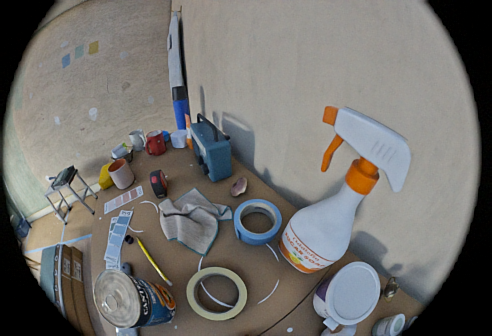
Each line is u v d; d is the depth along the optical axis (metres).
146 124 1.331
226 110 0.498
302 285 0.152
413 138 0.082
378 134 0.066
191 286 0.142
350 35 0.107
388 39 0.060
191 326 0.085
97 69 0.668
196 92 0.721
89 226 0.690
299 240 0.156
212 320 0.102
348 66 0.138
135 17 0.621
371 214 0.162
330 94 0.186
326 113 0.104
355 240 0.195
